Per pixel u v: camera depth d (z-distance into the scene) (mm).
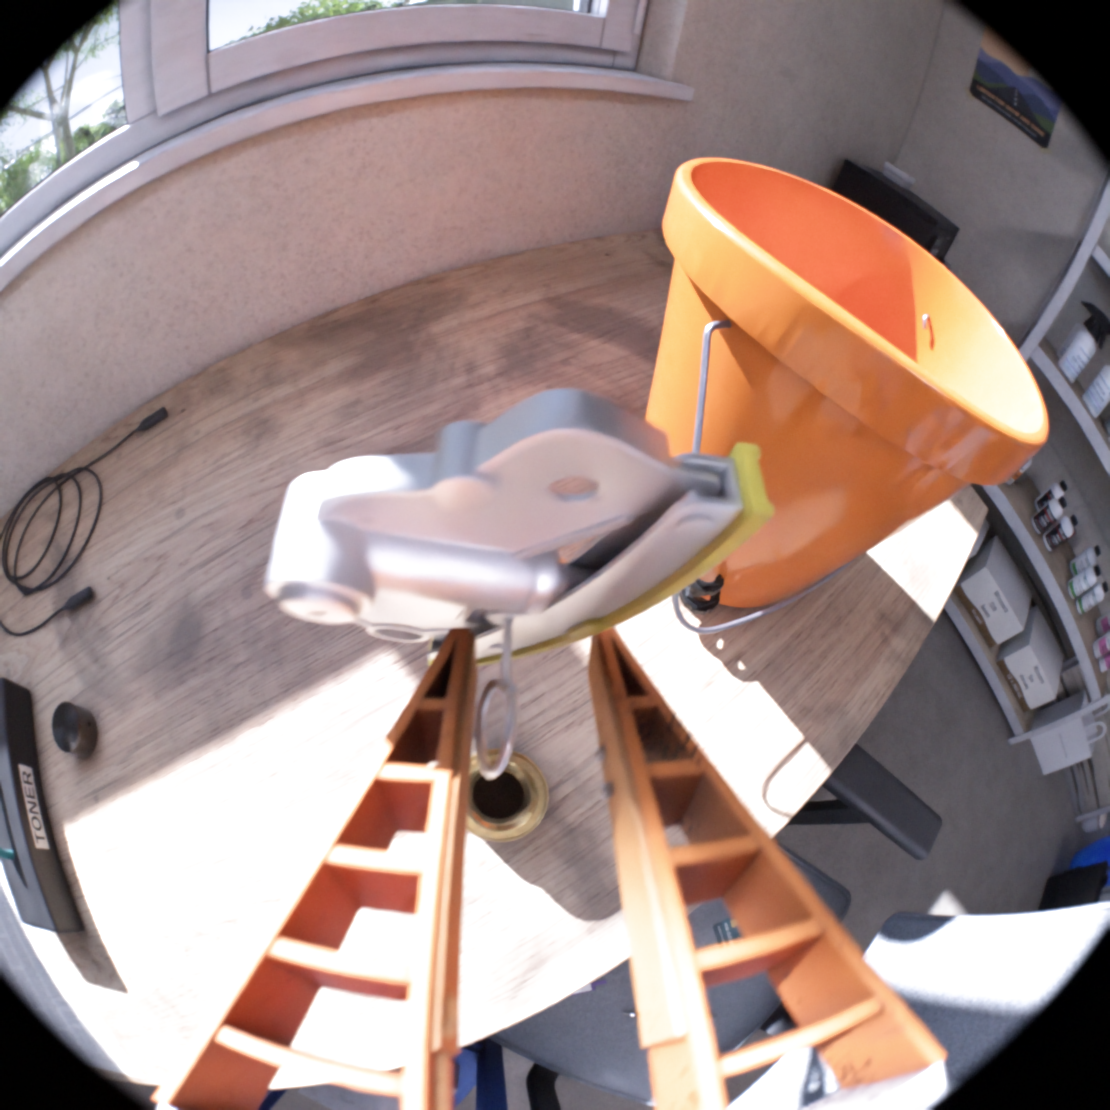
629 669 88
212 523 375
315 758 297
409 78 315
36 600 307
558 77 385
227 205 345
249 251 409
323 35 252
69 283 266
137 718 283
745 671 357
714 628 280
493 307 546
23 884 128
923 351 270
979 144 517
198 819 257
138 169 221
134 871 218
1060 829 784
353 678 328
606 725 80
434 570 65
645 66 468
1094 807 668
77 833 215
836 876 856
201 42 166
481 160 479
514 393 474
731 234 155
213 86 232
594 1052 356
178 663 312
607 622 84
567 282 589
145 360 415
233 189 334
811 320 144
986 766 984
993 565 1056
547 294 570
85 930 162
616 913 263
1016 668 995
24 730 228
